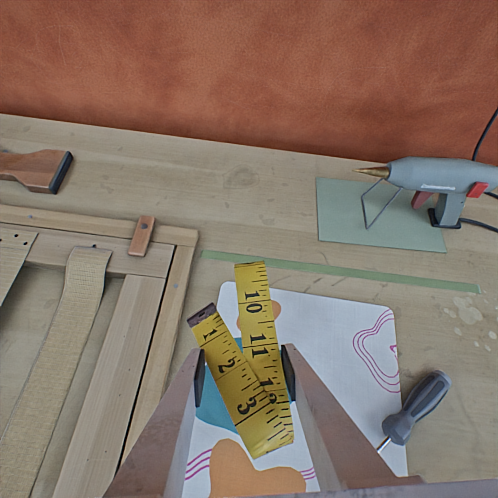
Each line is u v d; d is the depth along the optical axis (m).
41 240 0.455
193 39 0.493
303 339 0.430
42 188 0.510
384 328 0.446
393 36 0.461
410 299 0.474
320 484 0.110
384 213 0.549
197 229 0.508
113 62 0.538
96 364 0.399
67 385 0.384
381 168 0.459
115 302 0.440
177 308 0.421
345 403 0.395
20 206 0.506
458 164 0.441
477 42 0.456
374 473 0.090
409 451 0.376
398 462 0.367
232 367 0.174
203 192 0.546
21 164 0.526
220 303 0.447
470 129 0.574
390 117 0.570
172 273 0.446
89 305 0.433
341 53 0.488
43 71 0.565
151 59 0.527
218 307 0.444
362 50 0.481
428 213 0.553
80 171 0.550
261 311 0.192
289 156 0.603
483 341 0.449
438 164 0.441
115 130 0.605
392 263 0.502
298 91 0.547
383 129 0.592
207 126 0.628
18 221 0.470
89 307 0.432
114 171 0.555
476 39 0.453
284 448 0.366
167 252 0.459
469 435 0.389
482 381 0.422
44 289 0.442
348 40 0.472
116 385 0.369
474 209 0.570
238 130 0.628
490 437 0.389
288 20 0.458
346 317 0.450
